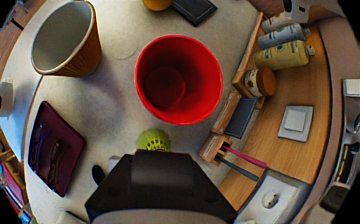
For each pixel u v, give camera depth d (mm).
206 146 250
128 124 216
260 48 311
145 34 218
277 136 223
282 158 183
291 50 176
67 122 178
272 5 260
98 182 182
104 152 203
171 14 231
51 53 113
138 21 212
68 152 174
